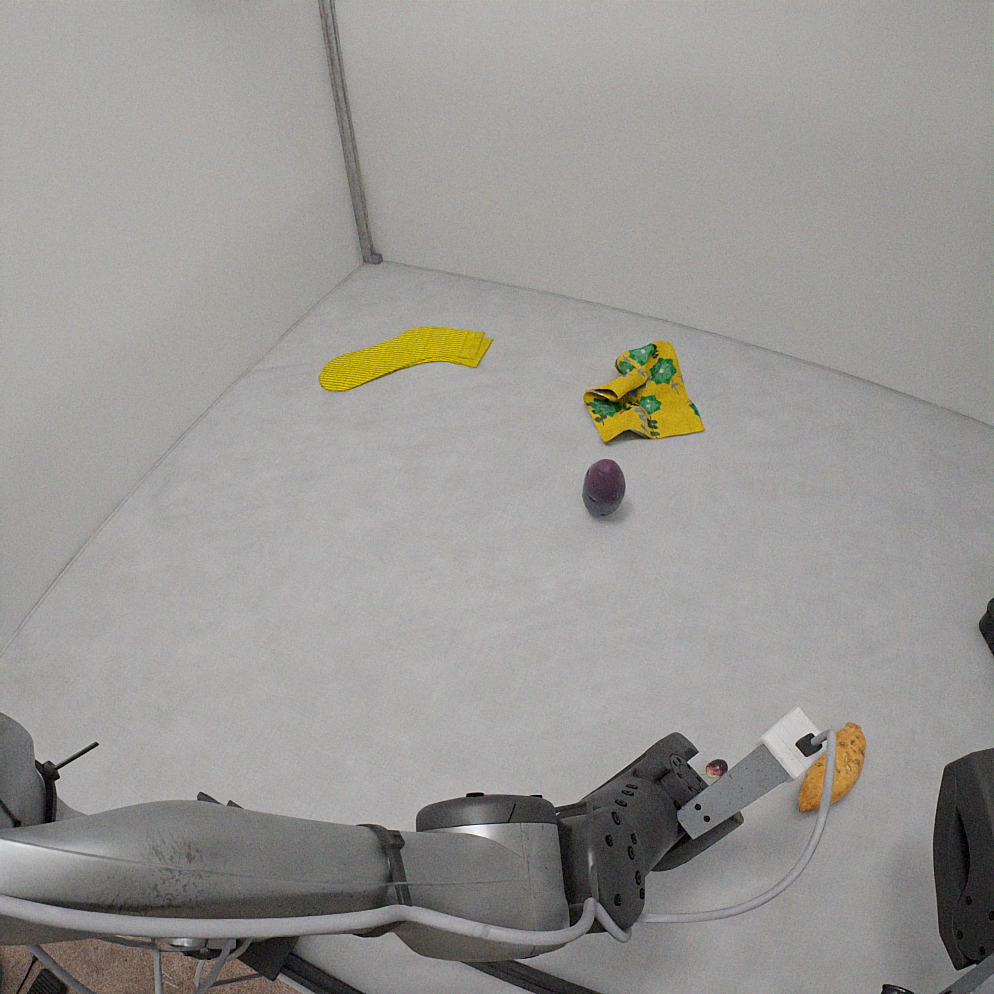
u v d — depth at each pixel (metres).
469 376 0.946
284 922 0.132
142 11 0.524
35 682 0.621
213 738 0.588
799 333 0.928
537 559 0.727
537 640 0.660
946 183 0.631
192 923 0.117
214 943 0.342
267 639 0.666
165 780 0.555
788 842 0.500
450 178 0.987
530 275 1.084
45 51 0.441
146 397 0.795
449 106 0.877
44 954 0.167
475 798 0.231
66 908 0.101
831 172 0.709
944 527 0.729
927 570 0.687
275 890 0.142
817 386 0.918
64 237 0.580
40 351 0.605
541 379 0.936
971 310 0.741
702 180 0.810
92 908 0.107
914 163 0.637
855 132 0.649
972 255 0.682
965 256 0.689
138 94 0.585
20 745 0.143
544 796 0.550
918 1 0.471
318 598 0.700
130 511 0.794
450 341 0.996
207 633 0.671
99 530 0.773
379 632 0.671
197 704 0.613
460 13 0.742
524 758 0.575
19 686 0.616
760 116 0.697
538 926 0.198
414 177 1.013
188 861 0.126
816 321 0.896
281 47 0.759
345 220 1.091
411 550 0.741
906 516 0.744
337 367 0.964
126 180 0.629
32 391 0.612
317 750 0.583
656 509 0.769
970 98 0.528
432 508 0.782
